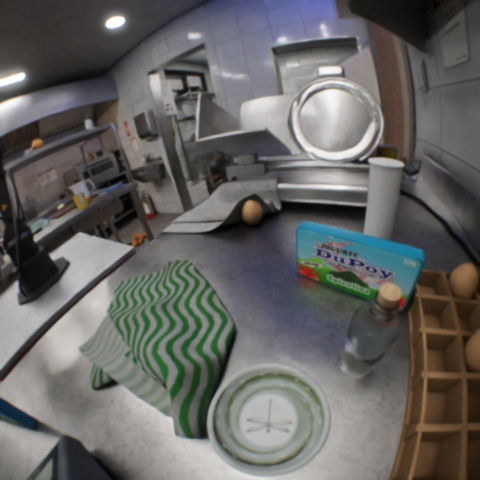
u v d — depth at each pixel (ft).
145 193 10.060
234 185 1.620
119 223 11.333
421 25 0.653
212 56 5.036
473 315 0.424
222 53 4.862
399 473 0.189
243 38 4.306
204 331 0.701
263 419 0.437
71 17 1.999
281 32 3.794
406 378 0.422
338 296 0.768
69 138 2.947
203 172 12.754
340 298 0.757
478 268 0.602
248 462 0.328
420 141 1.805
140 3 2.805
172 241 1.450
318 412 0.403
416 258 0.500
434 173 1.322
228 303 0.865
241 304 0.847
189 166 11.448
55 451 0.238
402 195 1.403
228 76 5.317
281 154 1.749
